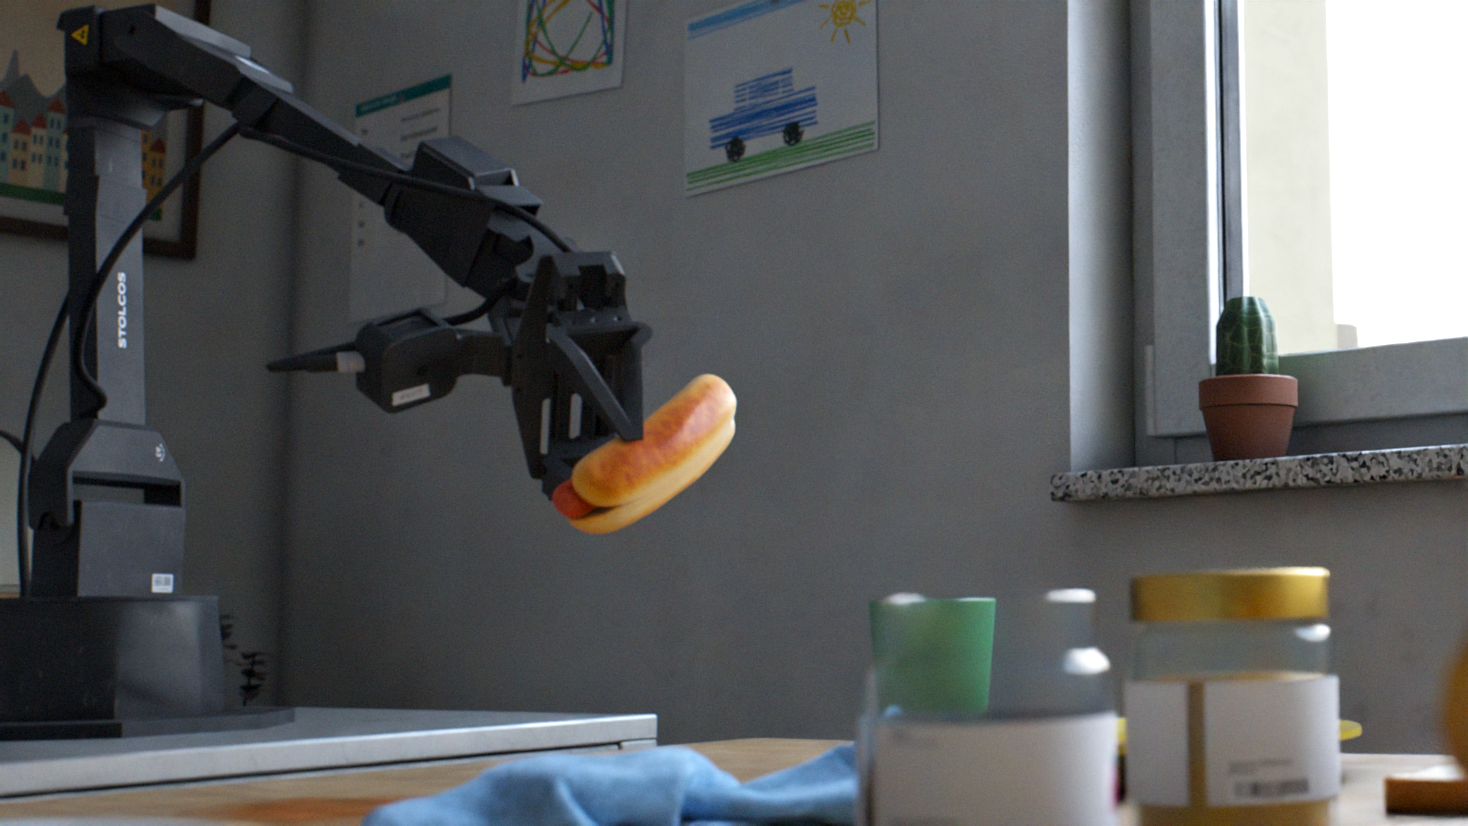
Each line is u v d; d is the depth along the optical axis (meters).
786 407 1.960
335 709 1.352
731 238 2.029
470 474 2.233
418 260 2.327
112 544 1.108
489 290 1.105
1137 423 1.845
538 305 1.011
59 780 0.877
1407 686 1.553
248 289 2.424
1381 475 1.544
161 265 2.327
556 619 2.125
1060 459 1.764
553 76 2.218
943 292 1.860
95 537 1.095
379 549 2.317
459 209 1.098
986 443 1.813
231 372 2.395
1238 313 1.668
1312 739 0.611
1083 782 0.477
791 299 1.971
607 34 2.172
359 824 0.712
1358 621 1.583
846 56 1.961
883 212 1.913
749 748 1.104
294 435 2.441
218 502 2.366
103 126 1.148
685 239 2.068
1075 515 1.749
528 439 1.053
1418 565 1.558
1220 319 1.687
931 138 1.888
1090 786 0.480
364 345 0.986
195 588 2.331
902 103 1.914
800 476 1.940
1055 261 1.789
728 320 2.019
